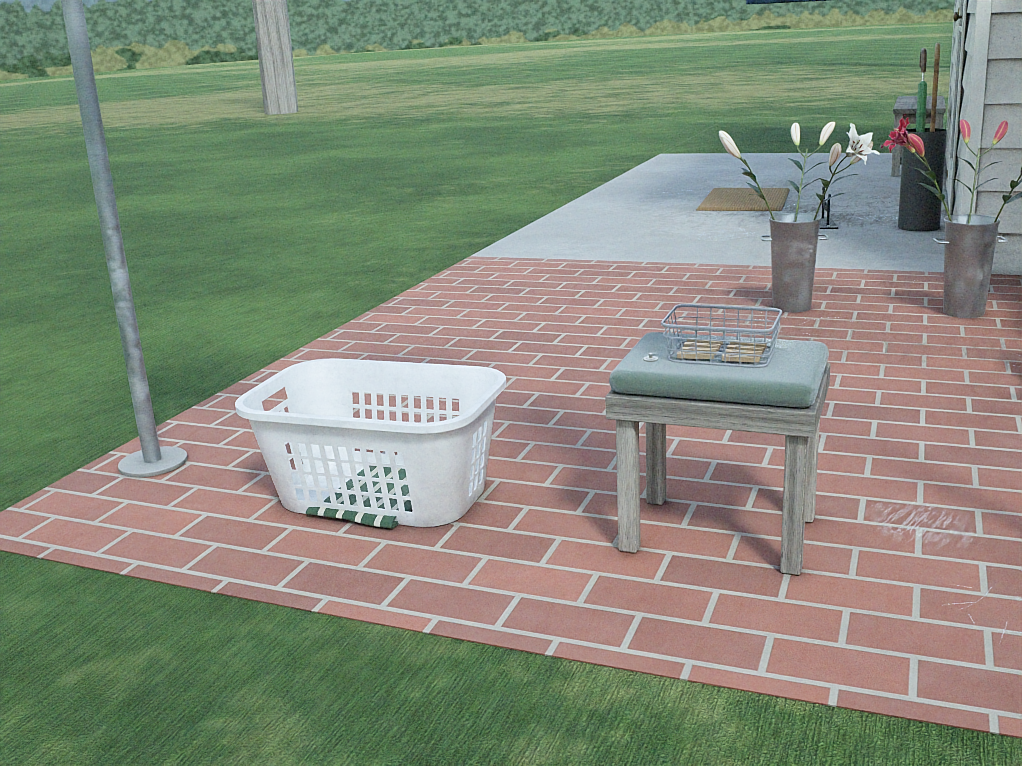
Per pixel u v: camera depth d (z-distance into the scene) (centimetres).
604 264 458.9
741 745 151.1
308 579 205.2
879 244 467.7
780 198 589.7
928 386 289.1
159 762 154.4
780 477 237.9
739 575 197.2
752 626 180.3
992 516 213.3
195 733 160.8
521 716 160.8
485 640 181.1
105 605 199.9
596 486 239.2
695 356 197.7
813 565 199.0
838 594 188.5
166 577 208.9
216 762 153.9
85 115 235.7
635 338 349.1
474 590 197.7
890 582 191.3
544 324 371.8
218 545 221.3
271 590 201.8
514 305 399.7
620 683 167.4
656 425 221.7
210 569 211.2
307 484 248.4
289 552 216.5
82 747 158.6
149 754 156.3
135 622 193.4
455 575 203.6
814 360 194.8
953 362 307.3
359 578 204.5
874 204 564.9
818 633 177.0
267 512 235.7
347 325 385.8
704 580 196.2
